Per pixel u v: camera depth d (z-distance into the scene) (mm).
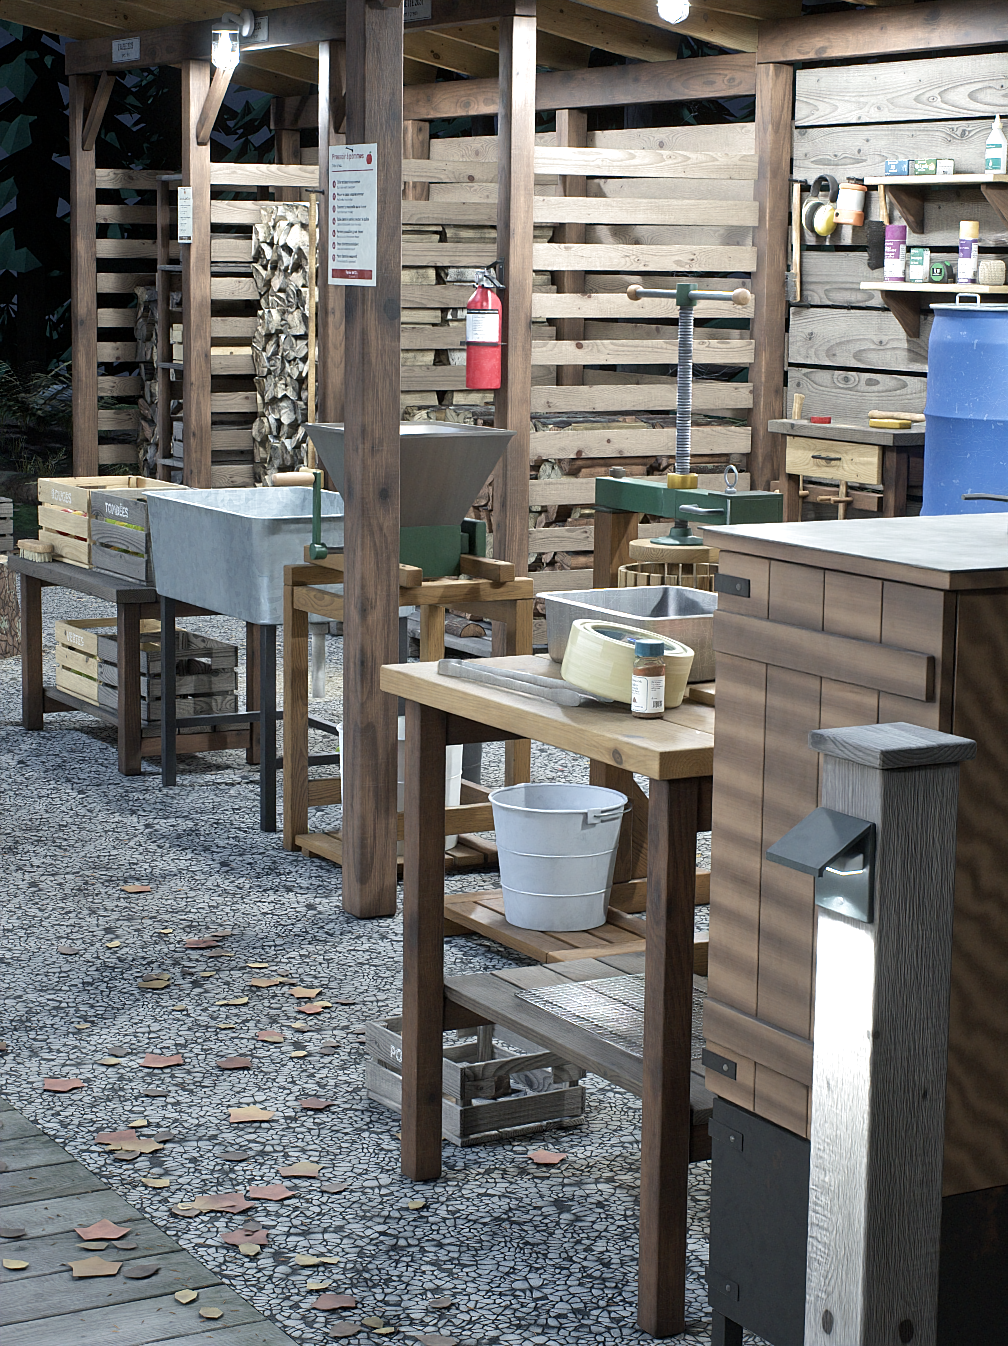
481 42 9967
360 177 5444
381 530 5573
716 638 3249
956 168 8251
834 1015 2444
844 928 2422
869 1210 2424
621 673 3608
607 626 3731
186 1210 3954
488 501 9352
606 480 5613
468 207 9926
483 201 10810
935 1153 2452
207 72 10644
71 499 7557
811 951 3142
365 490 5542
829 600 3066
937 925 2415
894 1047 2411
